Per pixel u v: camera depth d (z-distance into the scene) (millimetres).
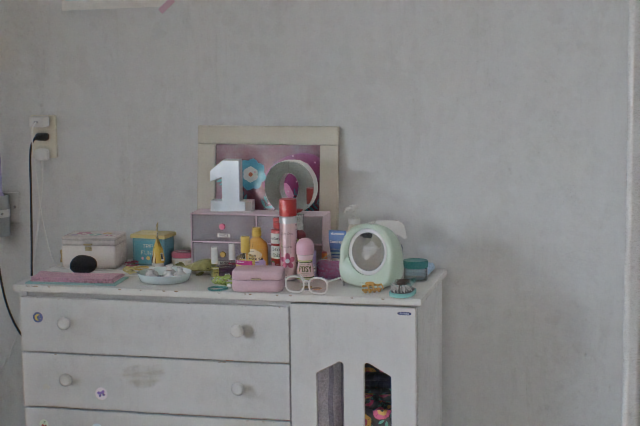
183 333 3728
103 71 4113
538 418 3969
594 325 3898
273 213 3927
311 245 3772
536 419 3970
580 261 3883
